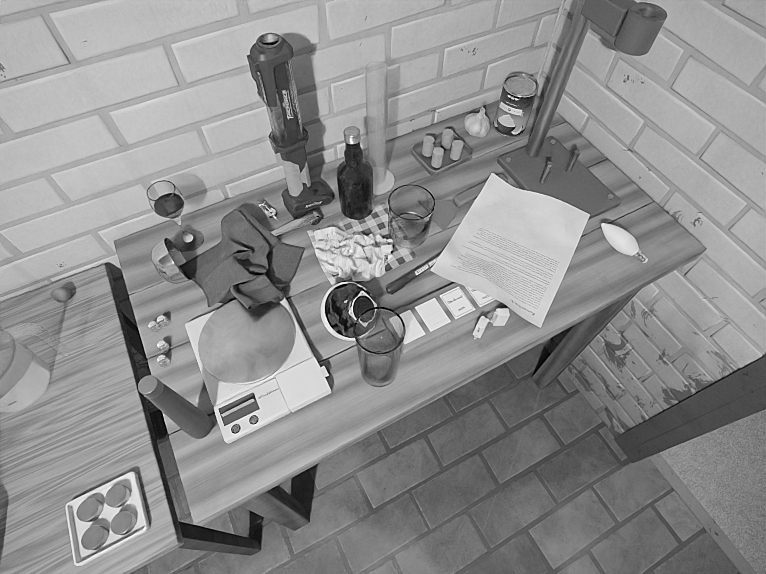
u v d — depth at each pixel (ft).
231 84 2.553
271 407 2.311
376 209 3.068
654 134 3.049
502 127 3.406
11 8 1.864
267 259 2.854
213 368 2.393
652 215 3.059
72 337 2.755
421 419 4.959
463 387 5.145
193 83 2.457
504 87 3.207
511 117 3.304
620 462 4.744
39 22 1.939
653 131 3.049
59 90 2.169
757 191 2.616
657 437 4.214
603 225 2.869
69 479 2.344
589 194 3.084
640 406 4.293
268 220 3.020
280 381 2.370
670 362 3.740
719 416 3.481
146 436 2.457
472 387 5.145
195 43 2.298
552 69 3.608
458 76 3.336
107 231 2.907
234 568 4.237
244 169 3.054
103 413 2.520
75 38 2.042
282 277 2.783
